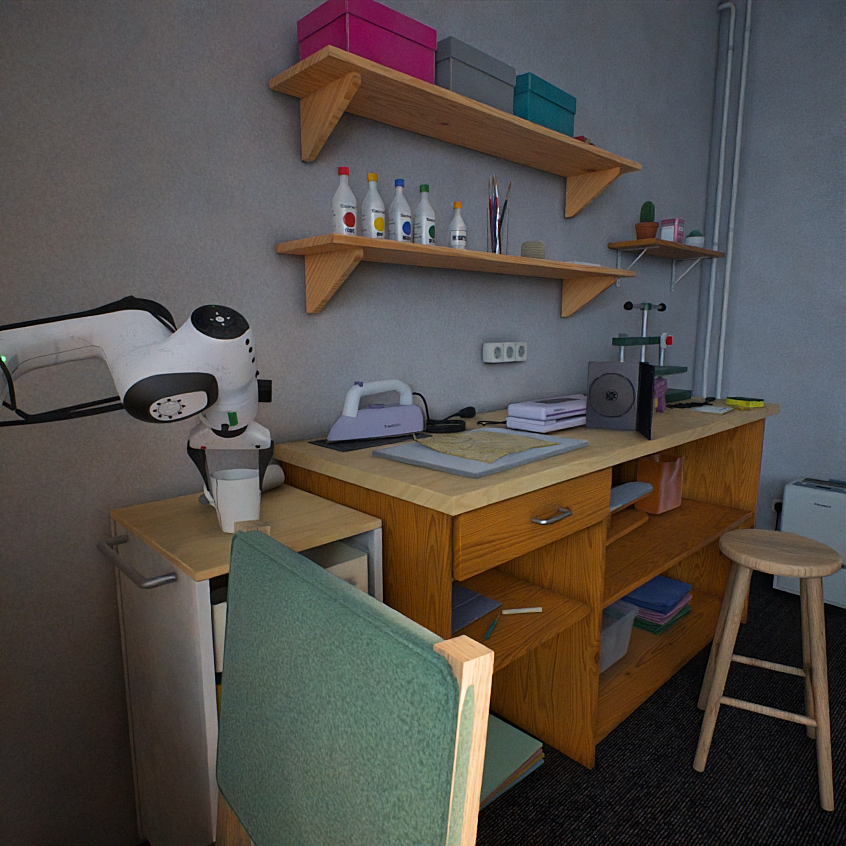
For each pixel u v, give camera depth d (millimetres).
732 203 2886
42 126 1071
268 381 966
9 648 1132
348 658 540
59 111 1086
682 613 2226
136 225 1197
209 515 1153
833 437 2728
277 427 1472
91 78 1114
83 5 1092
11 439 1095
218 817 799
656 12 2463
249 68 1318
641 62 2429
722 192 2955
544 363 2212
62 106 1088
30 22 1042
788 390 2840
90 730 1251
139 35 1161
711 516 2231
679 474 2334
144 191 1200
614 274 2019
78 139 1112
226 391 793
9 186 1048
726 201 2946
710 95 2895
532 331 2139
